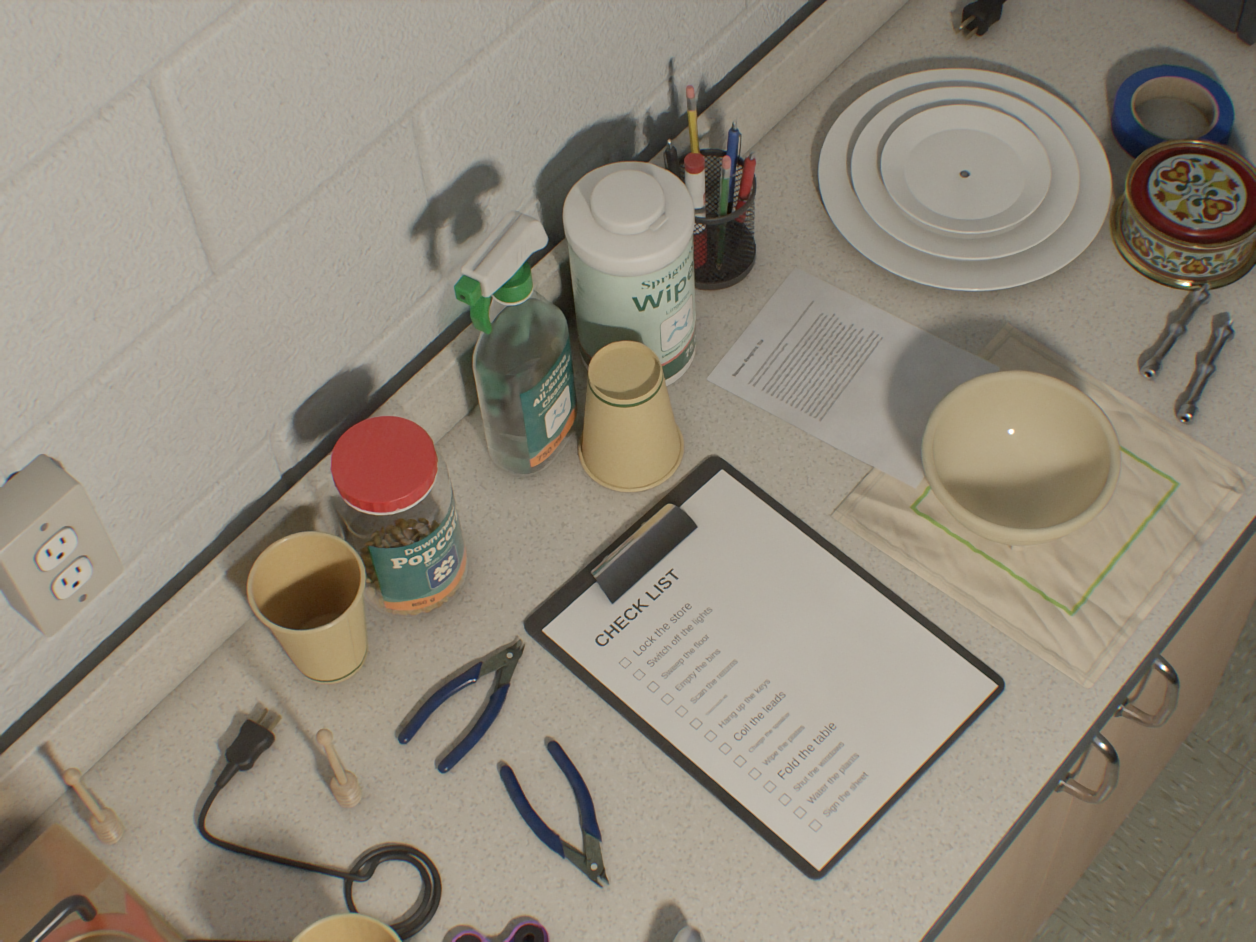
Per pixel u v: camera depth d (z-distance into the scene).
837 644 1.597
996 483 1.664
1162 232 1.752
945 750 1.544
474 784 1.547
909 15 1.986
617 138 1.763
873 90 1.908
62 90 1.198
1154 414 1.711
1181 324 1.744
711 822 1.522
